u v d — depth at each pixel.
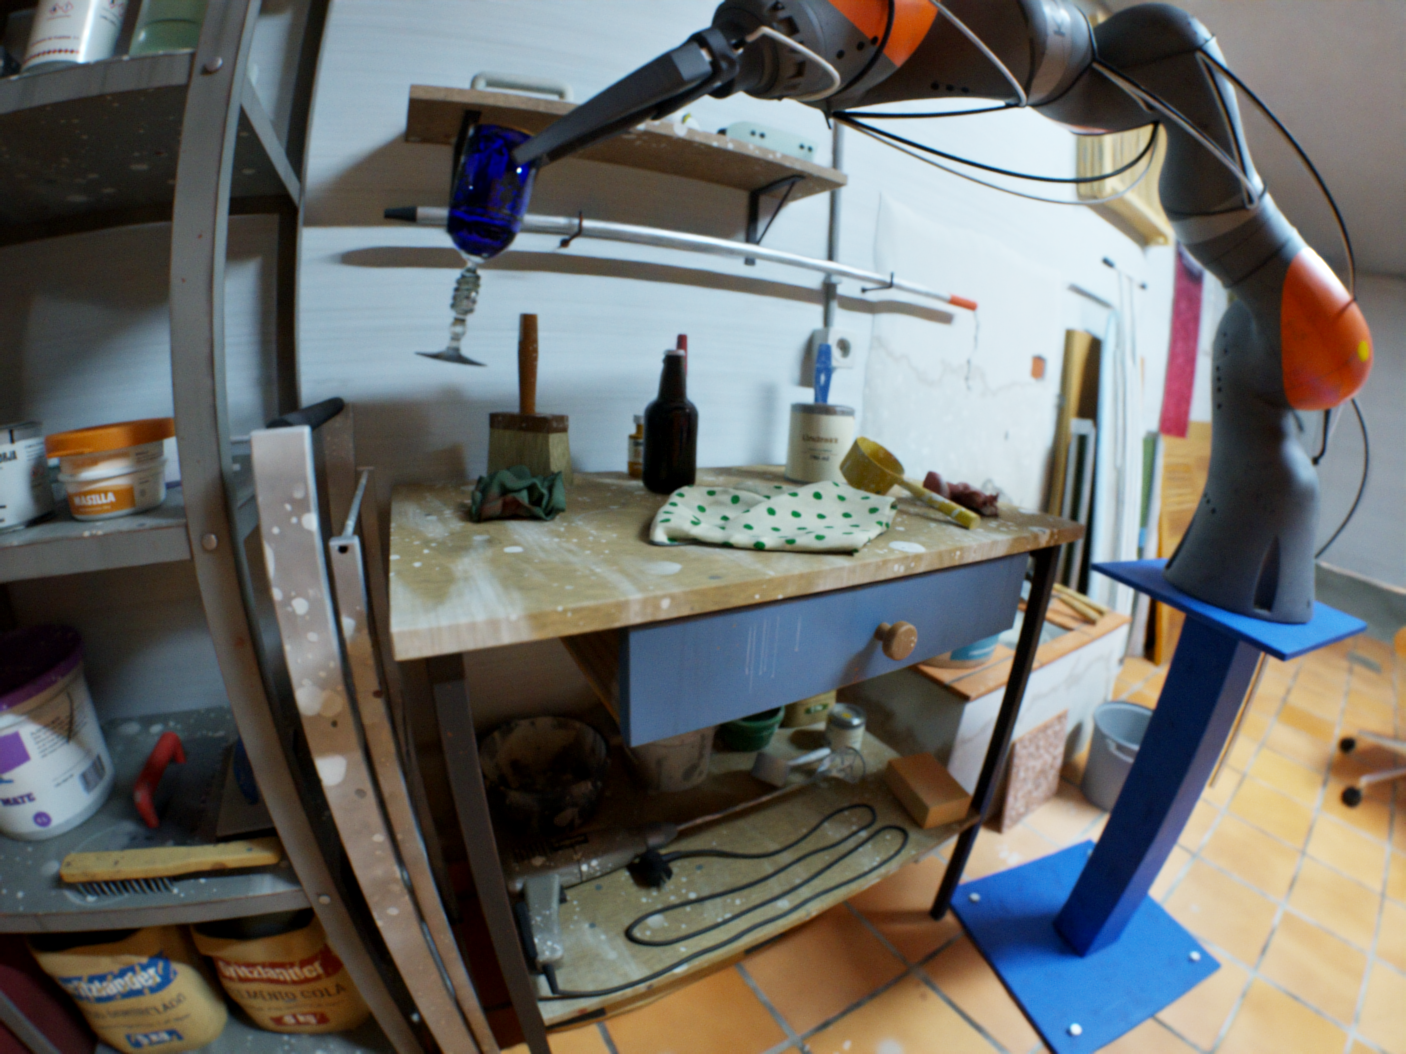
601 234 0.736
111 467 0.291
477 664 0.882
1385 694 1.611
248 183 0.472
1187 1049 0.586
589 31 0.668
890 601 0.549
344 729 0.375
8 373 0.404
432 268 0.687
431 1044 0.645
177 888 0.363
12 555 0.236
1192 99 0.395
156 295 0.502
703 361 0.936
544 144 0.302
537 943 0.554
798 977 0.843
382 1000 0.484
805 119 0.887
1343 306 0.425
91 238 0.426
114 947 0.359
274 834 0.461
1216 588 0.603
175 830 0.426
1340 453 2.950
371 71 0.549
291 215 0.550
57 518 0.294
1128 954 0.798
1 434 0.235
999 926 0.913
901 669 1.114
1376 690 1.655
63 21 0.154
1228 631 0.544
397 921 0.436
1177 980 0.714
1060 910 0.890
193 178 0.247
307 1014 0.507
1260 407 0.585
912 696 1.093
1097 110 0.480
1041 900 0.963
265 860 0.401
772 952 0.896
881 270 1.059
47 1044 0.268
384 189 0.619
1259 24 0.995
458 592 0.383
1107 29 0.410
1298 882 0.863
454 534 0.517
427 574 0.412
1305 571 0.541
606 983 0.555
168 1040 0.399
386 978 0.500
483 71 0.562
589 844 0.698
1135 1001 0.697
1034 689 1.129
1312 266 0.435
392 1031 0.501
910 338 1.136
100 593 0.546
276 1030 0.496
